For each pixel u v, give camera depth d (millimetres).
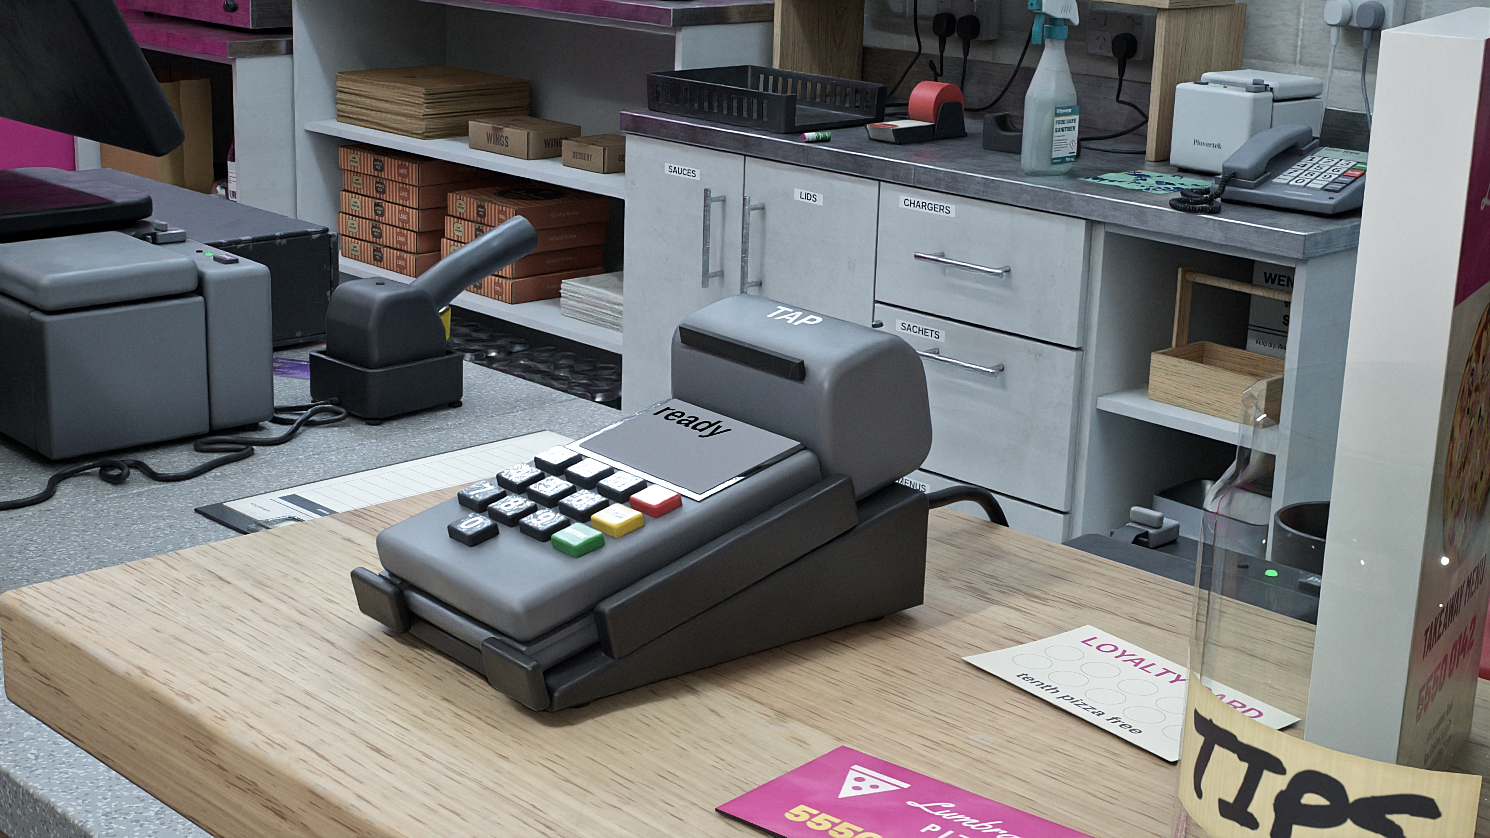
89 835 1039
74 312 1579
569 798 572
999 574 753
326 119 4787
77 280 1571
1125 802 580
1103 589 741
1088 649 684
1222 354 3172
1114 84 3656
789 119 3521
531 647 617
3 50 1931
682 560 639
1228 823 438
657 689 645
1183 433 3327
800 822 558
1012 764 601
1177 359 3082
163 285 1617
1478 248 521
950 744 613
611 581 631
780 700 640
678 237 3688
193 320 1640
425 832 550
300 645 669
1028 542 787
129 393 1618
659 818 562
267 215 2002
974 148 3435
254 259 1908
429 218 4600
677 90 3791
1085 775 596
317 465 1622
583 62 4635
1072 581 748
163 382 1635
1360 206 2971
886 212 3333
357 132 4612
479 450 1657
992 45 3852
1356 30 3331
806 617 673
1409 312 513
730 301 731
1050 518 3201
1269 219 2894
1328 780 417
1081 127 3714
